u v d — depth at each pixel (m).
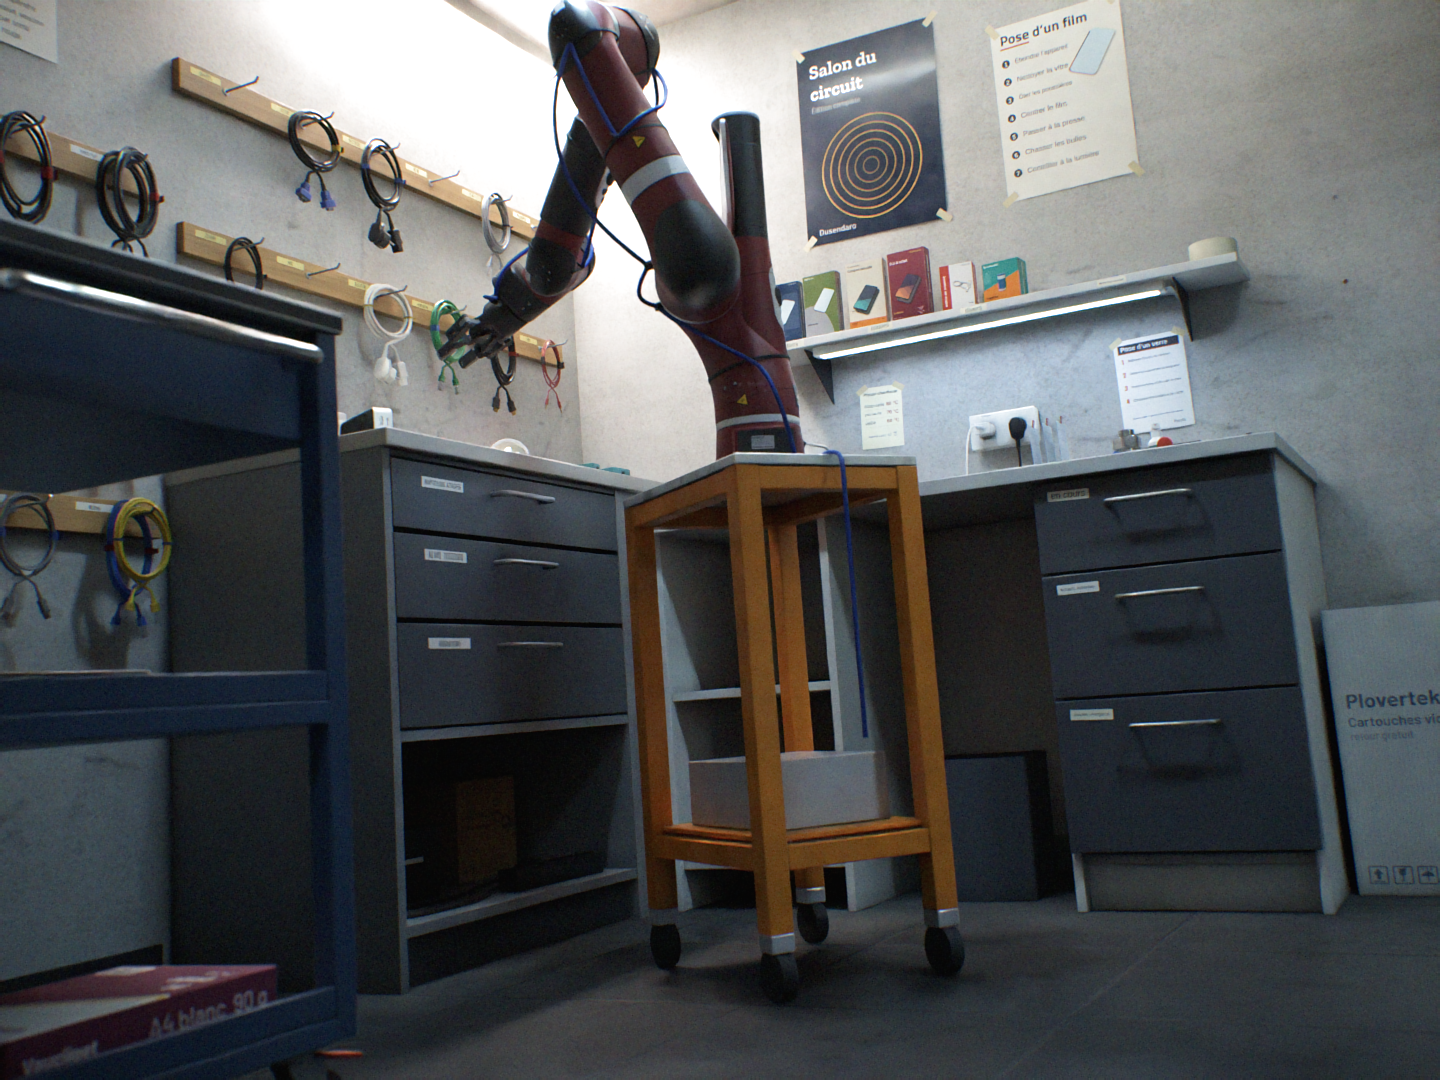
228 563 2.493
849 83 3.531
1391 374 2.915
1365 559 2.907
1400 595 2.872
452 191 3.410
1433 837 2.498
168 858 2.492
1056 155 3.273
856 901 2.747
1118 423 3.157
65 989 1.409
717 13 3.728
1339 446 2.947
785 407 2.267
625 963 2.365
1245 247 3.067
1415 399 2.891
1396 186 2.942
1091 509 2.583
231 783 2.444
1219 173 3.105
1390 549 2.888
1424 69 2.939
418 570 2.400
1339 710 2.581
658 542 3.017
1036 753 2.856
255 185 2.876
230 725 1.375
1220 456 2.482
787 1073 1.591
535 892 2.592
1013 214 3.310
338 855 1.477
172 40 2.737
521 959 2.485
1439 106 2.920
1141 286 3.010
